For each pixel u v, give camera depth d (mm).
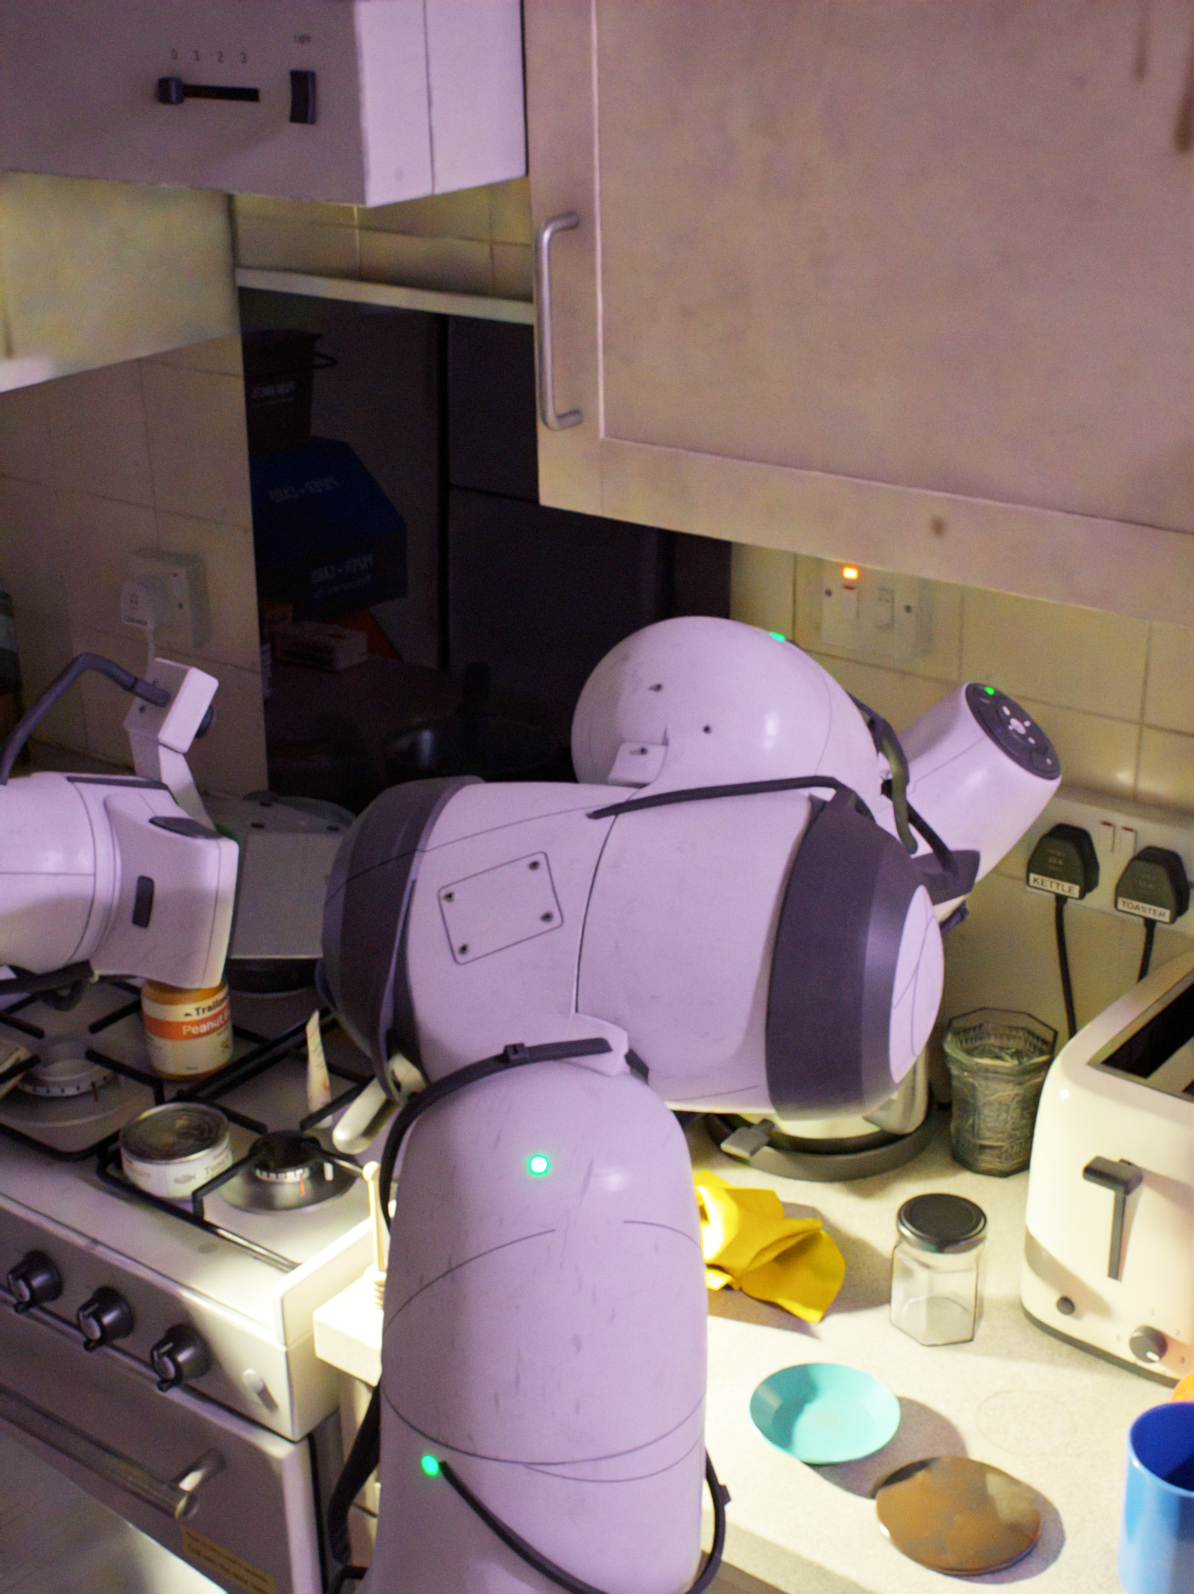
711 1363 1426
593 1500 684
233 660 2212
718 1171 1631
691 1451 710
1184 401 1187
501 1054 694
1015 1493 1298
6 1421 1777
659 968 707
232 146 1341
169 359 2120
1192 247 1155
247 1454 1573
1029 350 1232
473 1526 689
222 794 2292
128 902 924
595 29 1332
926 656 1711
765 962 701
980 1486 1303
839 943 697
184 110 1355
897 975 705
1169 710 1600
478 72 1341
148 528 2223
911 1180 1615
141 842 920
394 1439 708
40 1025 1934
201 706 966
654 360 1390
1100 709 1634
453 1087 691
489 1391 673
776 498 1366
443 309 1856
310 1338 1536
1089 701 1637
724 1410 1383
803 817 740
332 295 1927
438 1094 691
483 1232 665
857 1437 1351
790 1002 697
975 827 1128
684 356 1375
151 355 2133
